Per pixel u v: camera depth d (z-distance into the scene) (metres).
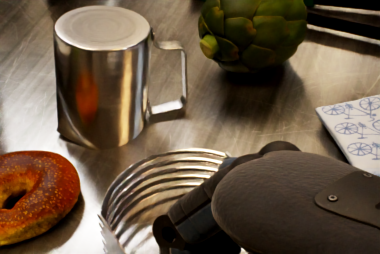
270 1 0.682
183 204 0.278
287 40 0.695
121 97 0.636
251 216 0.232
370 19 0.800
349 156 0.603
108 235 0.537
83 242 0.583
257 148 0.651
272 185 0.238
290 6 0.691
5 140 0.696
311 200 0.230
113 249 0.542
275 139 0.659
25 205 0.586
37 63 0.796
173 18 0.844
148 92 0.735
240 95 0.716
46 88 0.757
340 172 0.250
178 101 0.705
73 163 0.660
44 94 0.749
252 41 0.683
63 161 0.621
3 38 0.844
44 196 0.590
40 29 0.853
